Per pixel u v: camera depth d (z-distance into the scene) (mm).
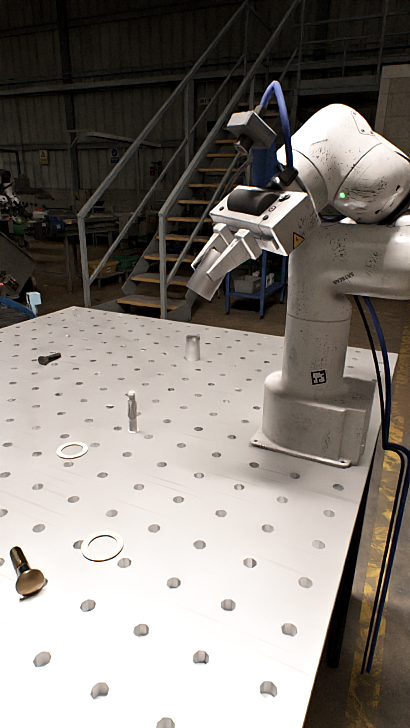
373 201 456
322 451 569
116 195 10797
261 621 361
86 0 9659
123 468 555
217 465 565
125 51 9671
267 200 446
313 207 435
